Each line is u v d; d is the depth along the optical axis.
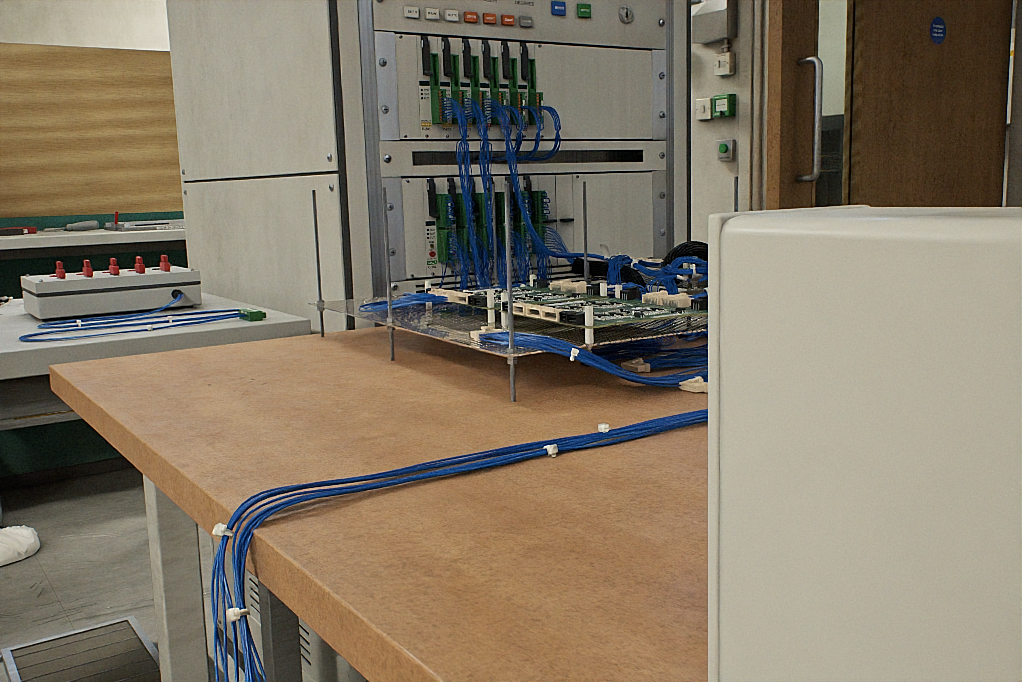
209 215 1.641
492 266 1.332
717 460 0.205
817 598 0.187
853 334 0.173
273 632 1.270
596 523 0.457
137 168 3.364
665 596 0.375
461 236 1.284
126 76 3.311
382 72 1.209
